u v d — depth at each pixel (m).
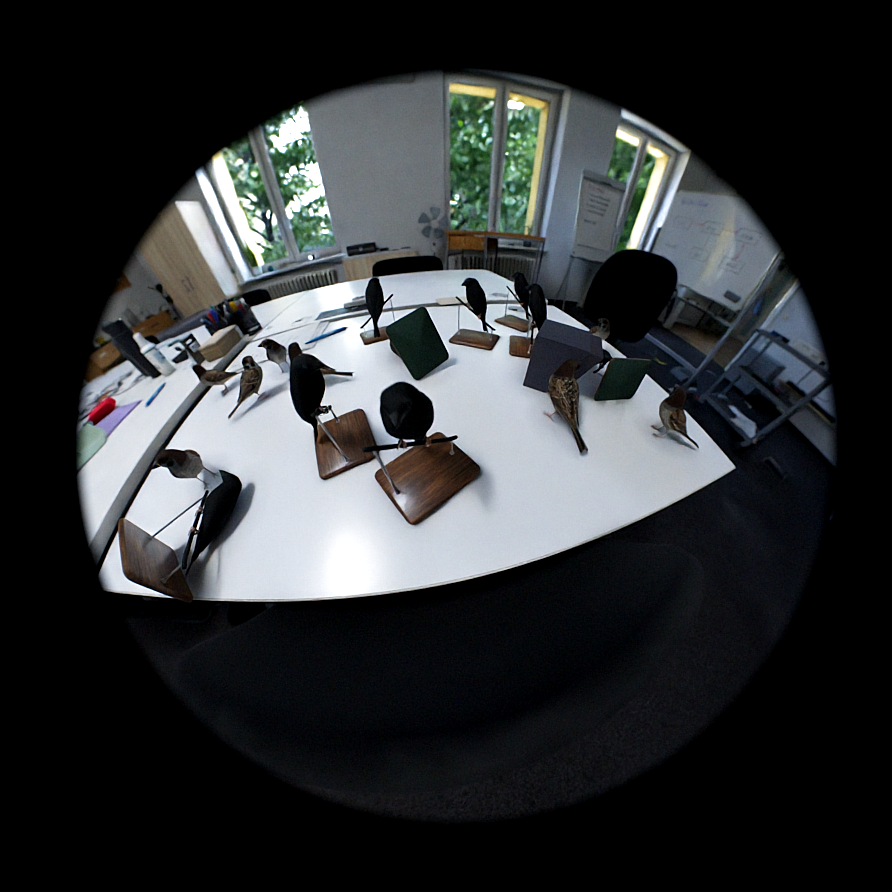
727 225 0.698
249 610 0.623
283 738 0.055
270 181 1.266
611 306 0.896
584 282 2.853
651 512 0.222
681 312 3.250
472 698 0.088
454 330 0.523
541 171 1.693
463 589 0.291
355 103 0.861
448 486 0.241
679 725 0.351
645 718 0.399
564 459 0.274
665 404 0.264
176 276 1.261
